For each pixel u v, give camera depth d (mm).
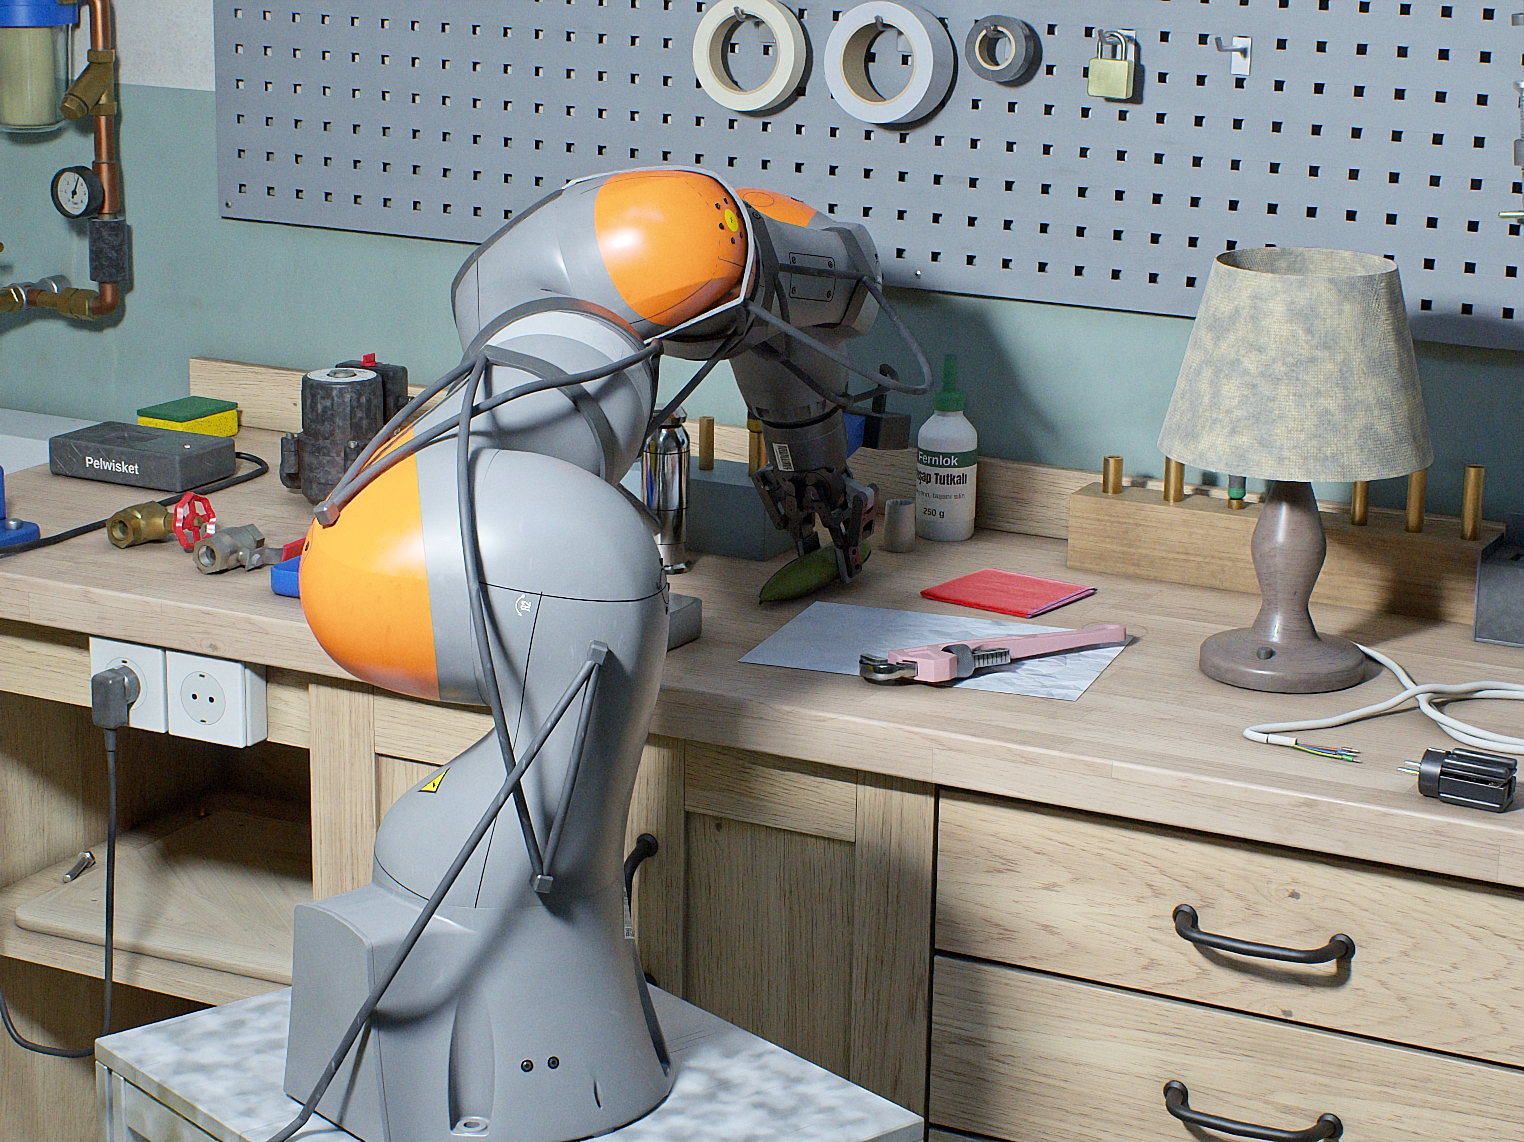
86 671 3068
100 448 3362
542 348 2289
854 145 3217
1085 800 2554
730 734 2693
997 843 2634
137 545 3130
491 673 2075
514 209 3416
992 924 2653
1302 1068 2553
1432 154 2951
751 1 3182
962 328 3231
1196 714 2657
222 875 3425
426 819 2167
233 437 3596
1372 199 2986
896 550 3153
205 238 3639
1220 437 2650
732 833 2760
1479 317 2964
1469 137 2932
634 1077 2203
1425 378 3023
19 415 3781
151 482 3341
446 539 2097
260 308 3625
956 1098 2706
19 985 3466
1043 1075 2663
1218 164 3047
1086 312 3166
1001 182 3153
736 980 2791
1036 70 3111
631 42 3333
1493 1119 2488
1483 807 2433
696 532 3137
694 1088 2256
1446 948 2474
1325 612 2968
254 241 3608
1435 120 2943
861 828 2691
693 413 3396
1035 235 3149
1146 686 2732
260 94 3534
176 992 3186
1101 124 3092
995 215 3164
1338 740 2596
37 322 3777
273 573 2956
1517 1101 2475
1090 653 2822
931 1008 2708
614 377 2300
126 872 3429
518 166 3402
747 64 3252
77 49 3663
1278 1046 2558
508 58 3379
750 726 2682
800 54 3180
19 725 3408
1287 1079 2561
